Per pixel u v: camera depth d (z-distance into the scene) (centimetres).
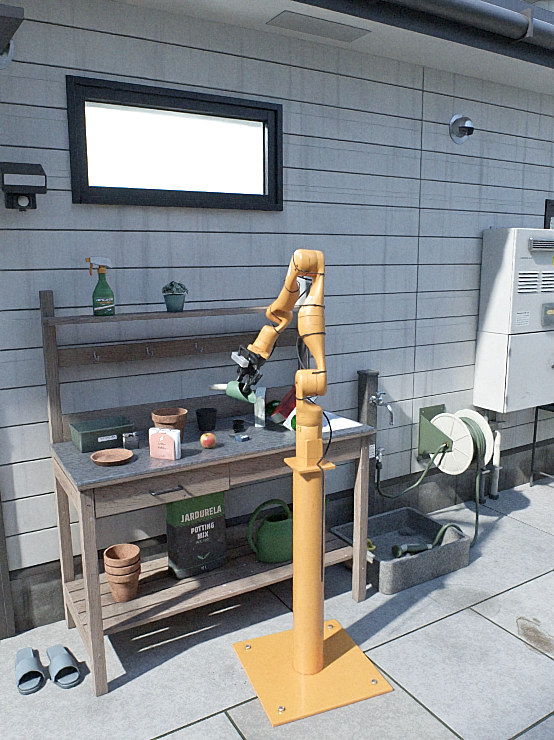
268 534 258.3
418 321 332.9
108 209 238.2
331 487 319.0
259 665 224.2
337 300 302.4
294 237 284.0
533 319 346.1
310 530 208.3
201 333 267.1
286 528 260.5
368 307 313.3
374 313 316.0
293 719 197.6
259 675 218.6
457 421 321.3
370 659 229.8
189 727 195.3
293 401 251.9
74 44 222.3
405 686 213.9
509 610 259.9
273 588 280.1
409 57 294.7
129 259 245.6
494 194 348.8
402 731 192.9
